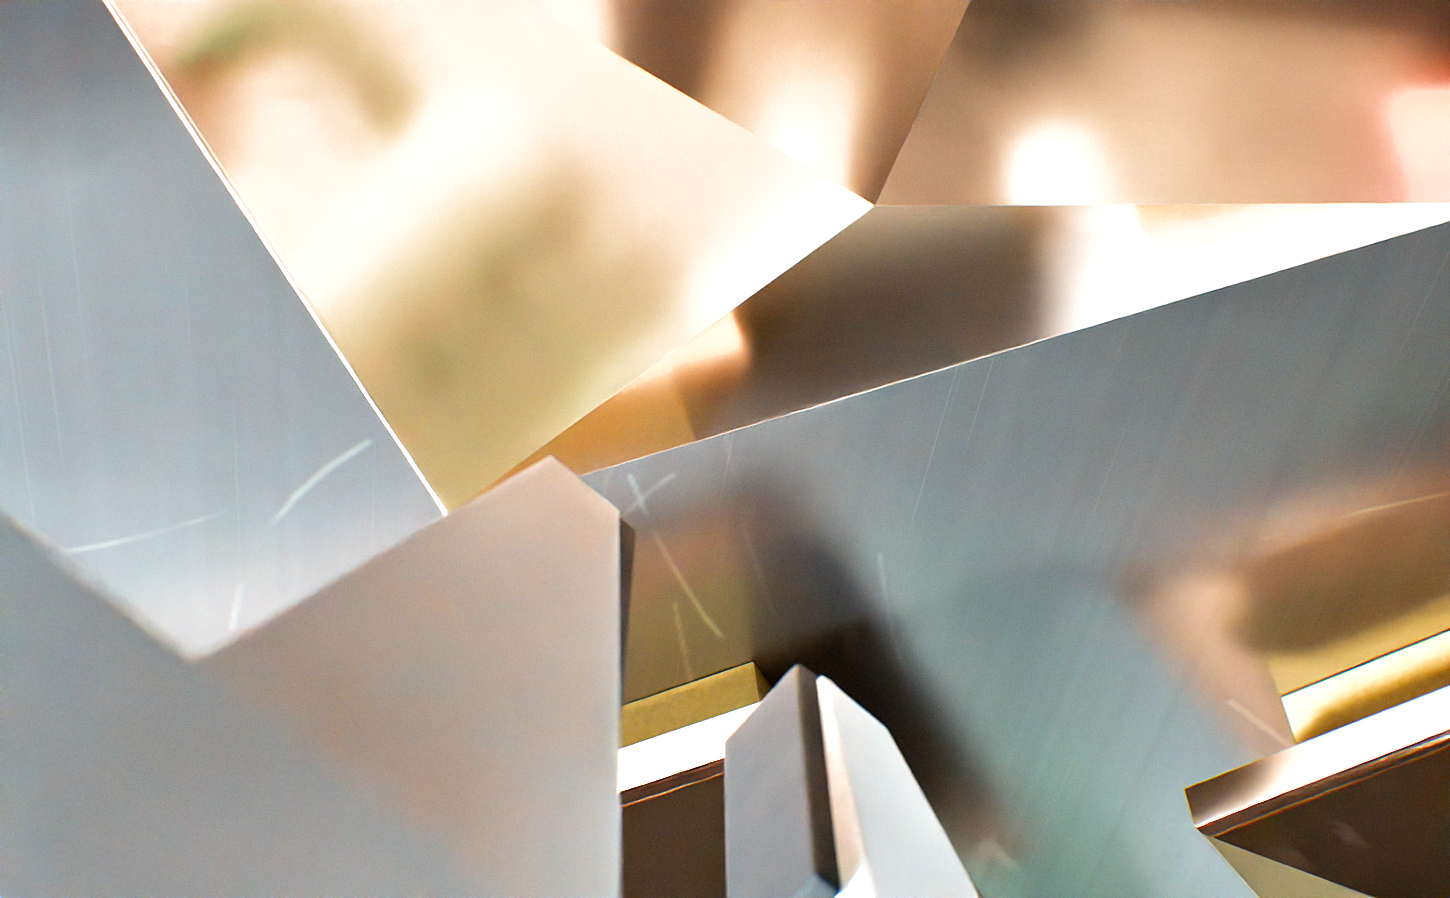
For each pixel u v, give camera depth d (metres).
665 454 0.295
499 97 0.194
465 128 0.199
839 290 0.210
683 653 0.327
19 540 0.059
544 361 0.226
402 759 0.100
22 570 0.058
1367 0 0.210
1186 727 0.357
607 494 0.299
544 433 0.237
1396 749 0.324
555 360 0.225
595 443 0.244
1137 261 0.227
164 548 0.297
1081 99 0.195
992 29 0.184
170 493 0.289
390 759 0.099
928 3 0.181
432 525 0.130
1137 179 0.205
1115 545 0.320
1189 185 0.210
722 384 0.233
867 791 0.151
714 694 0.330
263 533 0.297
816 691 0.164
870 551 0.315
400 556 0.122
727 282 0.203
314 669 0.101
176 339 0.269
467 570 0.128
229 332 0.269
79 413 0.277
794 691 0.163
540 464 0.159
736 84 0.184
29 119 0.243
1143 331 0.288
